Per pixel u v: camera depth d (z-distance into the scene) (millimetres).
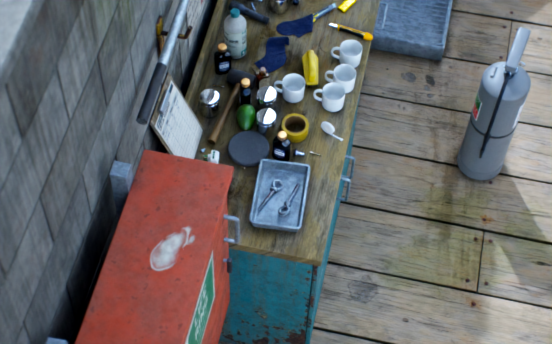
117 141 3184
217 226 3035
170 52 3348
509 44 5301
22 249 2515
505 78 4302
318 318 4444
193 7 3871
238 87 3970
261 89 3894
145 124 3499
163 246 2980
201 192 3082
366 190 4803
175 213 3041
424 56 5228
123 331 2835
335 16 4226
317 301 4239
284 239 3656
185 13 3457
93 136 2920
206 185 3096
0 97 2193
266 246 3639
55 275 2826
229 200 3737
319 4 4259
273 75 4053
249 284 3908
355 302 4490
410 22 5348
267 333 4218
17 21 2213
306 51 4123
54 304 2871
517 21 5400
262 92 3886
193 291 2905
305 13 4231
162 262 2952
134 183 3094
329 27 4194
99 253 3233
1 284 2422
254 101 3982
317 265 3640
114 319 2854
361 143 4944
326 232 3676
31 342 2745
